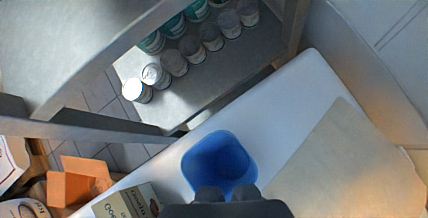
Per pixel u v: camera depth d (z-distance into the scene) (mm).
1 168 1074
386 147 292
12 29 263
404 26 273
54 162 1352
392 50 324
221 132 237
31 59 245
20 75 245
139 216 263
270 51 608
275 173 313
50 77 234
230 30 572
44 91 232
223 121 336
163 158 343
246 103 335
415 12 241
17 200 1043
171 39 661
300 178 306
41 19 252
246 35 625
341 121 308
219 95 613
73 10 243
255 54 613
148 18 230
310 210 296
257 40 618
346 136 303
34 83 237
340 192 293
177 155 340
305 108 320
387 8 280
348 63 483
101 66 247
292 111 322
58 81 230
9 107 211
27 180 1251
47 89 232
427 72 276
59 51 237
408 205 271
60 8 248
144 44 589
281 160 315
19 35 257
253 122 329
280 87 330
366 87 470
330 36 482
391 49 325
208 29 572
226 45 630
